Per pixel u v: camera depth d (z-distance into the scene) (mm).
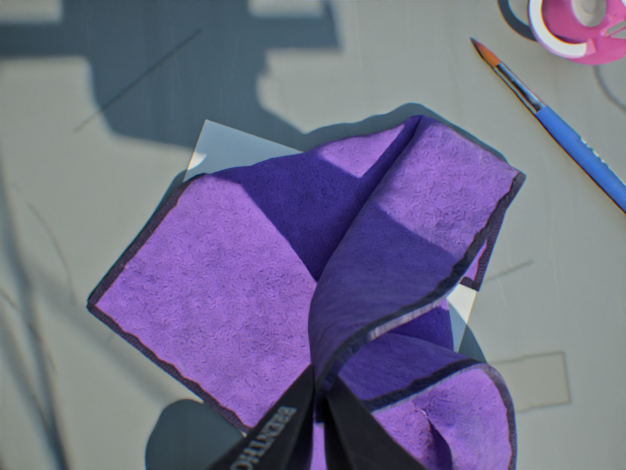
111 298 199
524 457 203
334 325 129
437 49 216
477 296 207
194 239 200
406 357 170
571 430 204
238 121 210
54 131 207
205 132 208
